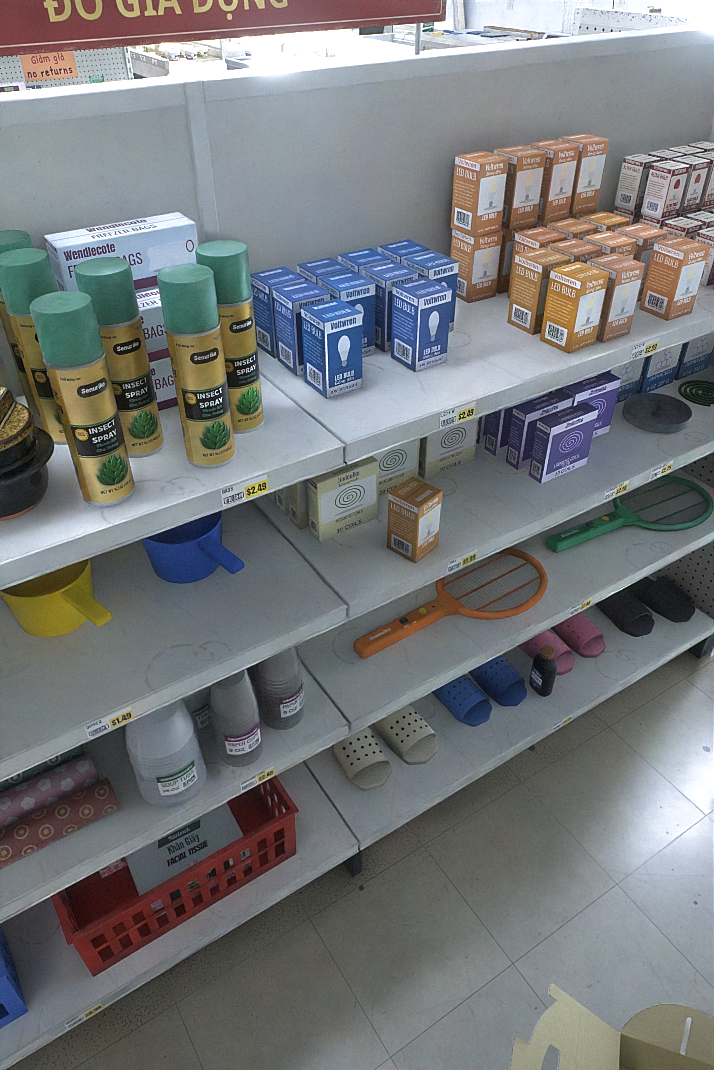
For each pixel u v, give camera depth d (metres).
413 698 1.474
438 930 1.609
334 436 1.045
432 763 1.755
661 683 2.124
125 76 4.545
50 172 1.000
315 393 1.128
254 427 1.044
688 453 1.554
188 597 1.223
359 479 1.301
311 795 1.693
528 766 1.920
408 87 1.211
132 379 0.930
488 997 1.508
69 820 1.198
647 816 1.810
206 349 0.878
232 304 0.927
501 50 1.263
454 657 1.516
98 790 1.227
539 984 1.526
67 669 1.107
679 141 1.608
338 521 1.327
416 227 1.360
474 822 1.802
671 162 1.458
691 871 1.704
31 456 0.873
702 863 1.719
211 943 1.593
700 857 1.730
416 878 1.697
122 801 1.274
